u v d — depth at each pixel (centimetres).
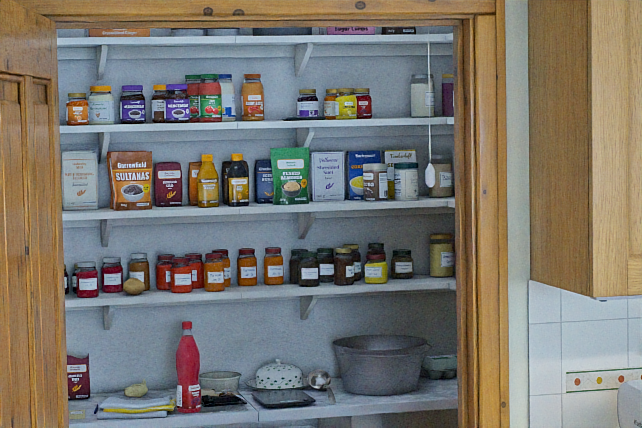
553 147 306.7
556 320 323.1
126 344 524.0
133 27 303.1
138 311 524.3
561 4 300.1
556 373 323.9
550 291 322.4
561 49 300.9
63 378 290.6
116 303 497.2
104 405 482.6
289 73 531.3
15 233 232.1
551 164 308.0
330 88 535.1
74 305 494.1
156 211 498.3
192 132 522.5
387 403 495.0
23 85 245.0
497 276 318.4
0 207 213.7
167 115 502.1
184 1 299.3
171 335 527.5
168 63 521.2
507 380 320.1
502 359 319.5
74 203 506.0
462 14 314.6
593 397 326.3
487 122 315.7
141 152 502.6
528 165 320.1
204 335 530.2
